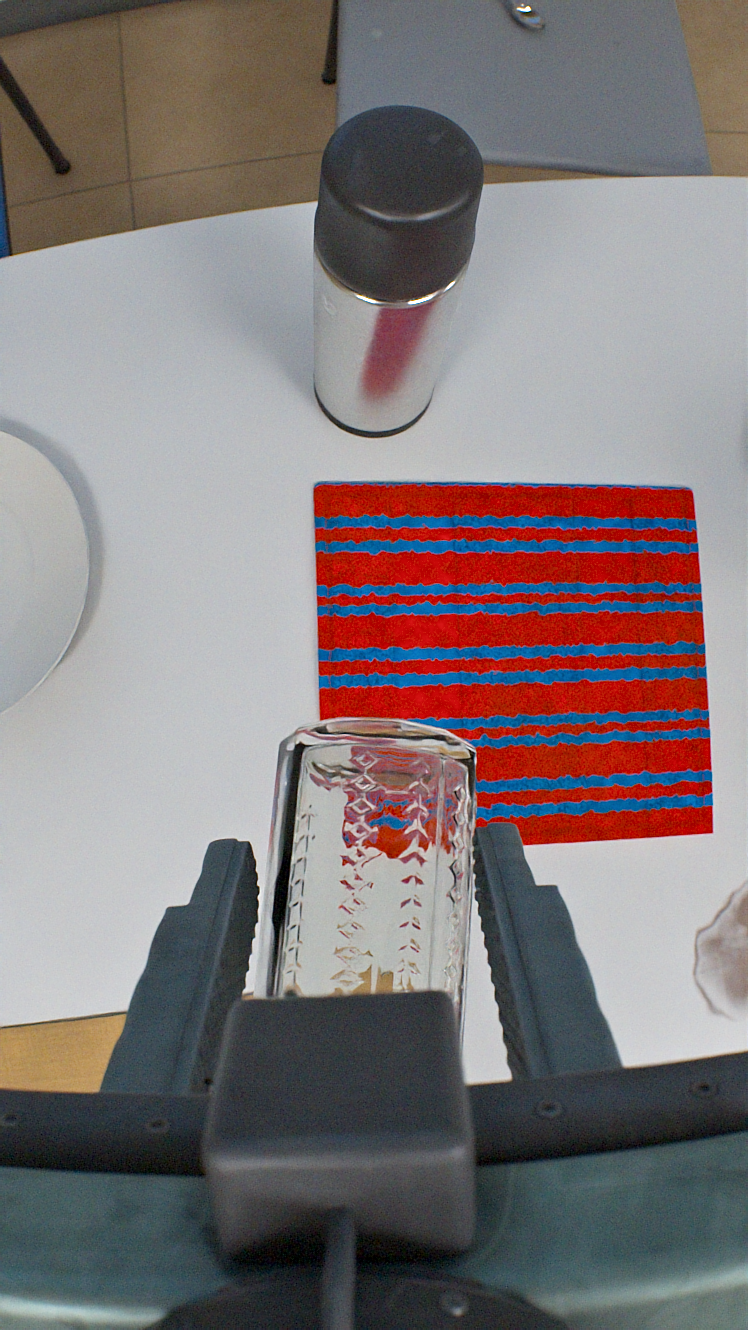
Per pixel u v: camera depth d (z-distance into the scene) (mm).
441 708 634
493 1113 144
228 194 1448
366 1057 126
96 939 613
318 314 522
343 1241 105
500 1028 616
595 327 672
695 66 1520
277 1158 110
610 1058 170
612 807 631
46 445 647
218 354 659
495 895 235
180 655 635
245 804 626
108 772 625
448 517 648
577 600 645
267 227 671
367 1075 122
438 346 539
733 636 651
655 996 622
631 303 676
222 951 221
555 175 1475
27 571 632
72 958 611
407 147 398
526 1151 134
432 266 434
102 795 623
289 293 666
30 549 632
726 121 1507
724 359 674
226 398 655
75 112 1459
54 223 1433
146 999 199
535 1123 140
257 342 661
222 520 646
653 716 639
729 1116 135
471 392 662
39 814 620
